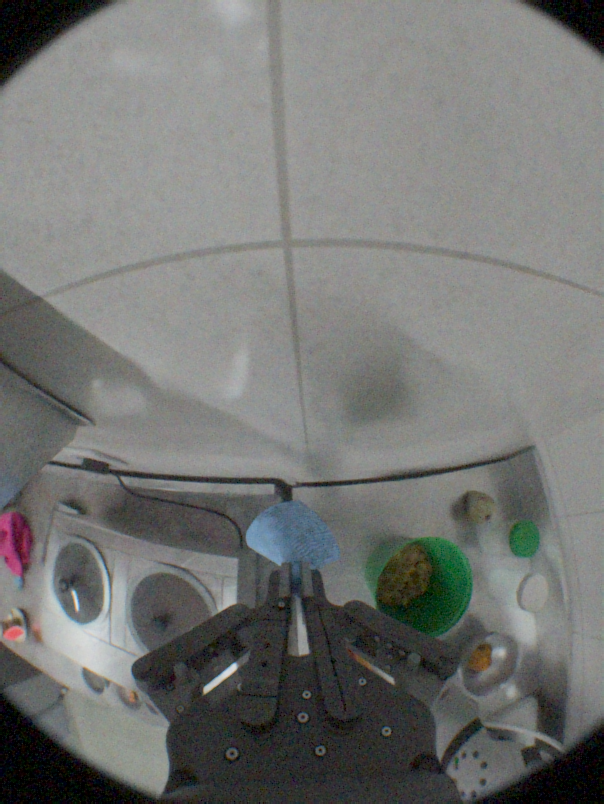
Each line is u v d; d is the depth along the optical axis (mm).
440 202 52
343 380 137
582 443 328
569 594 266
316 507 485
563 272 66
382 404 170
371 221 59
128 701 188
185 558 298
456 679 262
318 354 114
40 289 56
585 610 212
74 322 76
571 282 70
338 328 99
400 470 476
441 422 218
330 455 298
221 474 410
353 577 408
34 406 115
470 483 506
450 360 124
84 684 180
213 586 280
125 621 224
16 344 76
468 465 579
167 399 145
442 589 337
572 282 69
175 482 407
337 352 114
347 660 53
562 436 383
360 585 398
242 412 168
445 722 130
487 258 67
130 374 116
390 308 90
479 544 428
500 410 206
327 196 52
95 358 99
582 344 110
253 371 124
